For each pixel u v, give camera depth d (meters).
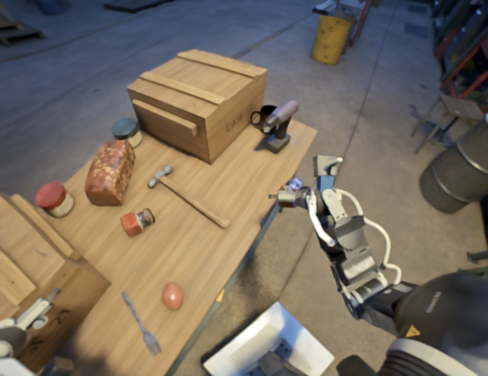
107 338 0.509
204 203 0.768
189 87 0.746
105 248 0.655
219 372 0.667
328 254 0.445
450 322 0.156
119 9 4.487
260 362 0.633
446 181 1.476
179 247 0.677
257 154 0.901
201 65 0.868
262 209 0.764
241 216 0.746
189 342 0.994
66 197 0.690
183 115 0.717
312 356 0.704
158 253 0.662
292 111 0.782
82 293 0.489
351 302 0.366
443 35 4.106
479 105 2.279
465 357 0.139
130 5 4.471
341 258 0.396
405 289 0.264
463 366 0.135
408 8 6.351
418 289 0.223
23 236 0.429
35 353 0.427
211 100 0.703
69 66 2.827
